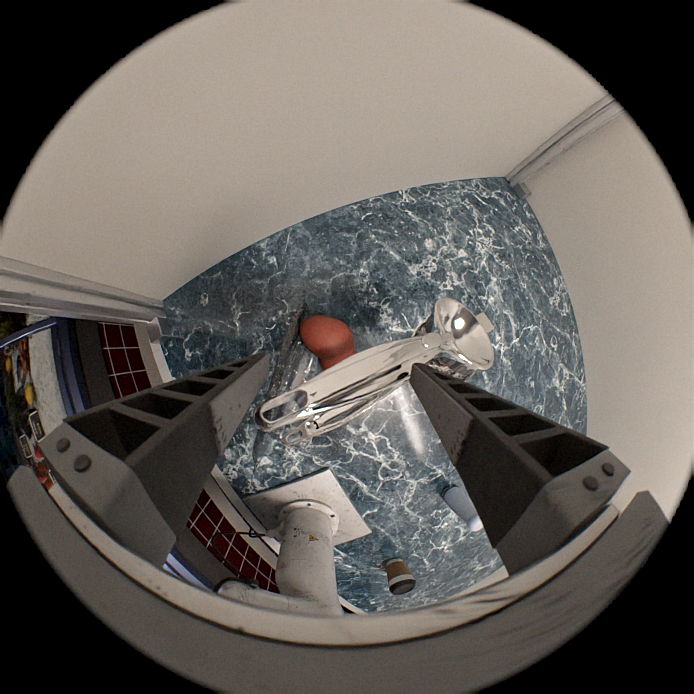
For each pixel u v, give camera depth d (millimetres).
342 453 421
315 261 411
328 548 299
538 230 461
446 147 287
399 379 109
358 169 305
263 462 408
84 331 410
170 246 259
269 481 410
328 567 251
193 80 52
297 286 409
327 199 366
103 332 521
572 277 433
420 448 434
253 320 404
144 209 162
